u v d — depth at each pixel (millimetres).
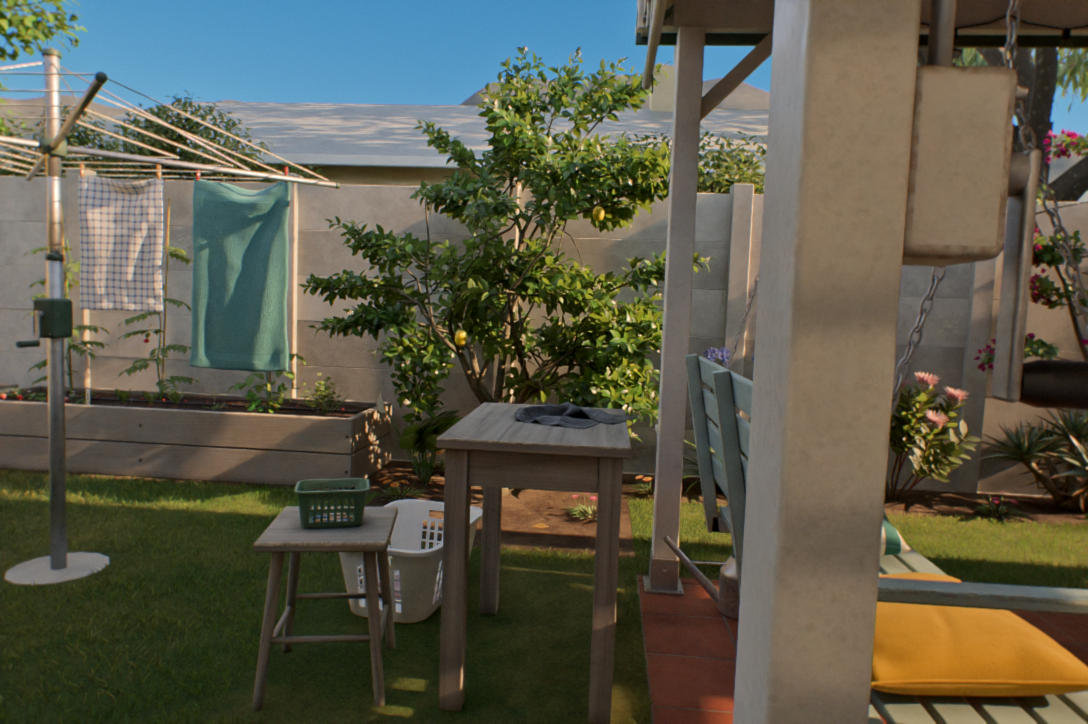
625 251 4626
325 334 4836
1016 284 352
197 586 2622
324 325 3861
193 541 3098
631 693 2001
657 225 4600
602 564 1815
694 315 4619
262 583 2672
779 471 339
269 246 3346
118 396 4311
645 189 3771
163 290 4908
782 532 338
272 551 1824
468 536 1883
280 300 3370
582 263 4445
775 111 381
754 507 390
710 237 4577
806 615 339
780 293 352
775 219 370
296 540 1847
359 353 4826
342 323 3918
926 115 328
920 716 1116
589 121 3829
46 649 2123
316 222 4788
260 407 4219
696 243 4585
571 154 3238
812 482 335
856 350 329
